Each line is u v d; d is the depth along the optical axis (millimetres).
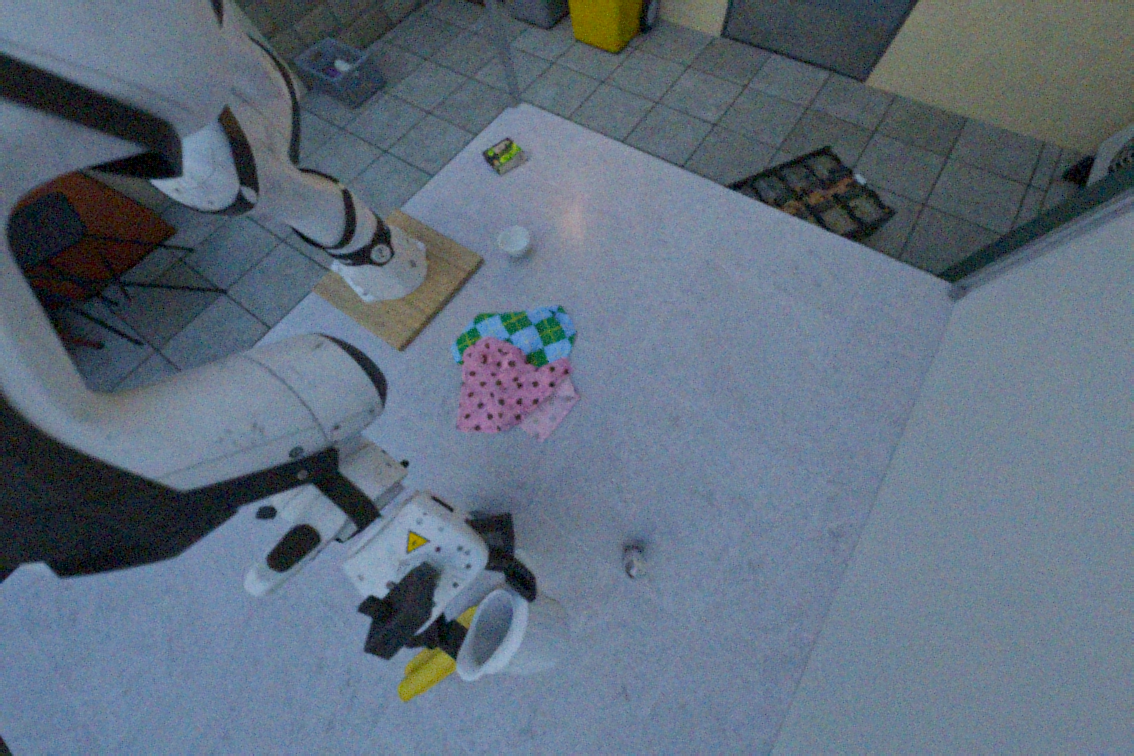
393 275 660
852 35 1854
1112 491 306
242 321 1634
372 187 1885
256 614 542
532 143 862
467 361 648
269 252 1769
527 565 382
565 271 730
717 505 564
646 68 2112
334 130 2054
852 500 558
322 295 717
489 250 757
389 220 777
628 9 1999
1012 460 398
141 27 139
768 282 699
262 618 540
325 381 230
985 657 318
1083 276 454
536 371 616
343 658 517
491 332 657
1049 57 1556
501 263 744
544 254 747
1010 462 399
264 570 230
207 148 354
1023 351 469
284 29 1960
